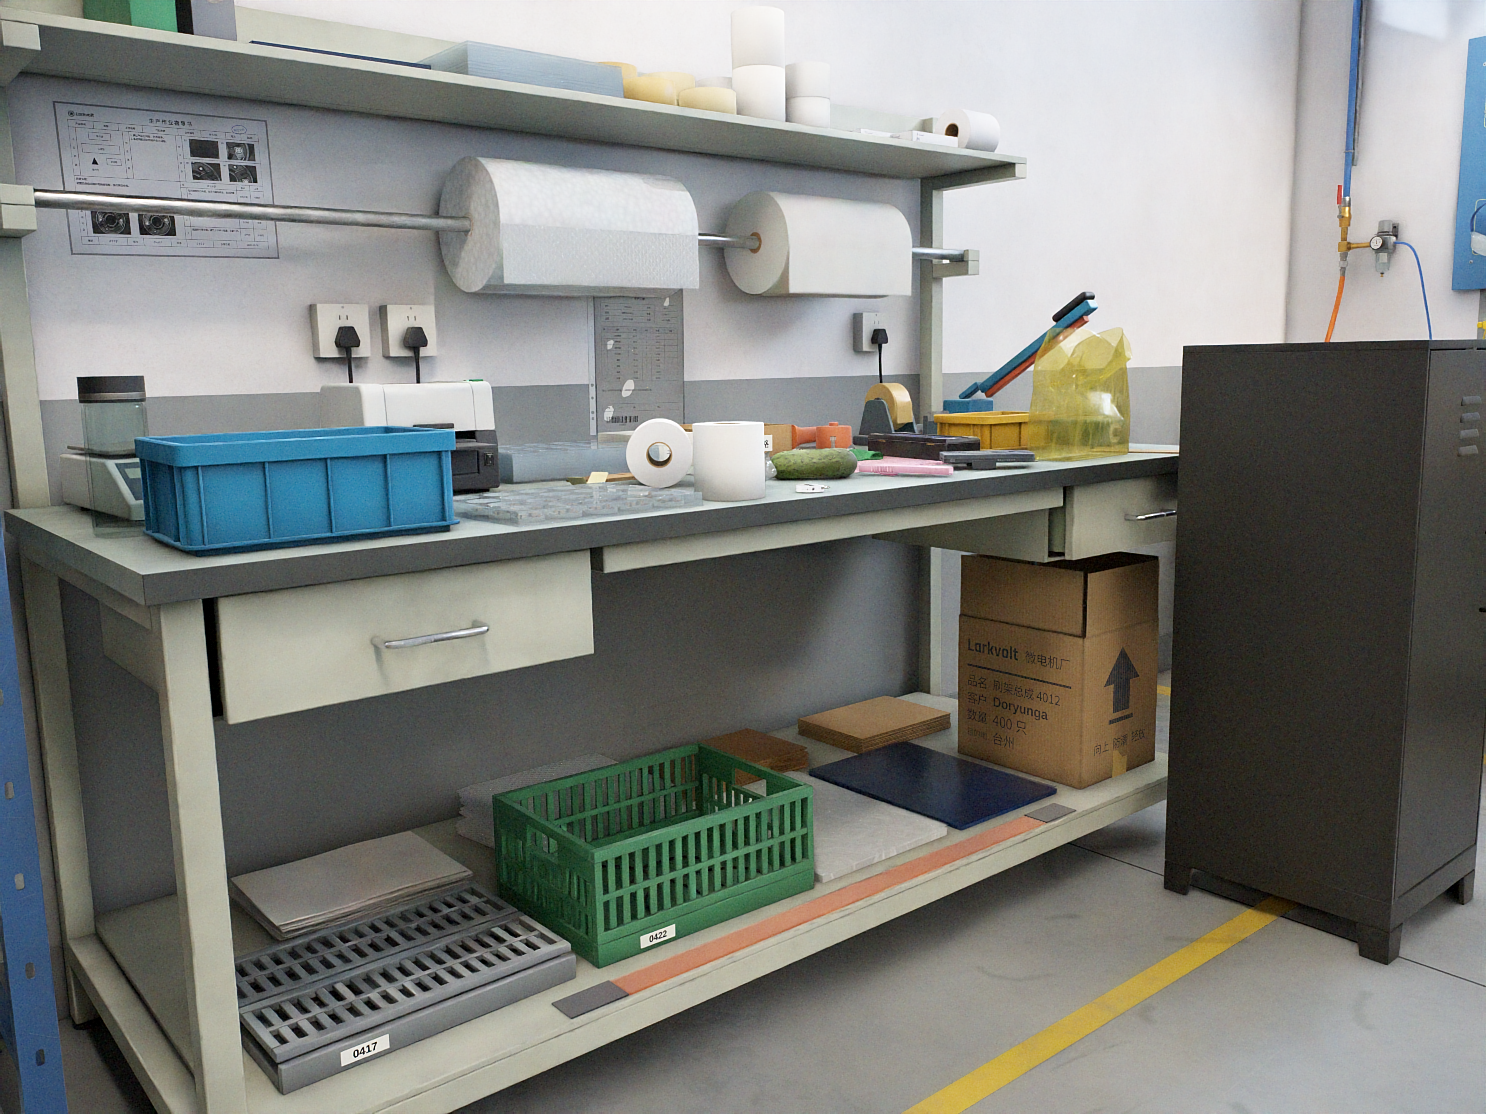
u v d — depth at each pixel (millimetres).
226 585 1185
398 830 2211
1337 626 1969
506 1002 1587
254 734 2026
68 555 1390
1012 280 3154
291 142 1964
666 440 1828
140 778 1919
